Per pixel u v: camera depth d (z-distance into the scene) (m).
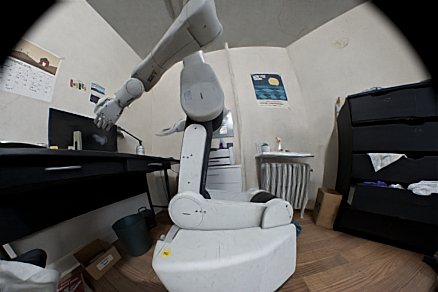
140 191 0.949
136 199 0.962
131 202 0.885
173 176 1.252
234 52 0.621
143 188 0.997
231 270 0.176
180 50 0.107
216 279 0.174
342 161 0.453
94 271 0.228
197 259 0.186
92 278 0.215
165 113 1.045
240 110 0.889
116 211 0.685
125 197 0.744
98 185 0.476
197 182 0.313
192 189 0.320
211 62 0.728
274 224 0.269
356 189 0.259
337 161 0.573
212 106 0.222
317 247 0.395
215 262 0.178
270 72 0.644
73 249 0.245
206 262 0.178
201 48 0.109
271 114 0.827
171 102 0.989
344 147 0.394
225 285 0.177
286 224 0.268
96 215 0.481
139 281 0.314
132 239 0.459
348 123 0.271
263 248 0.196
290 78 0.606
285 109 0.766
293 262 0.243
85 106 0.278
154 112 1.065
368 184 0.202
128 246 0.445
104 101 0.158
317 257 0.332
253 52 0.573
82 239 0.329
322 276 0.222
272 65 0.597
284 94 0.706
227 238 0.255
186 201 0.295
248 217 0.296
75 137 0.141
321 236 0.465
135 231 0.481
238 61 0.669
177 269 0.163
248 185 1.094
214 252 0.206
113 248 0.403
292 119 0.781
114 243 0.561
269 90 0.734
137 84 0.174
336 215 0.451
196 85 0.204
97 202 0.462
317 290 0.179
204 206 0.295
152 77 0.175
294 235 0.235
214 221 0.306
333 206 0.473
